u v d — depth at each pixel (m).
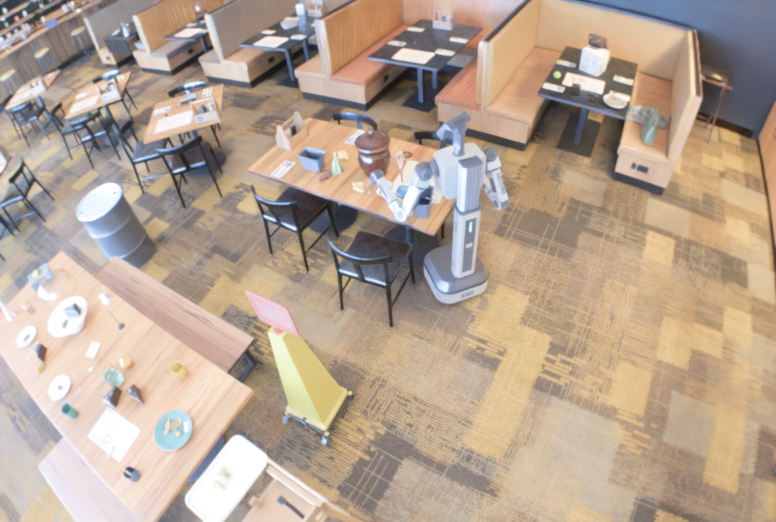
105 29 7.436
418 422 2.832
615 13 4.542
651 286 3.342
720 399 2.639
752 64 4.029
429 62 4.588
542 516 2.349
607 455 2.533
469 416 2.826
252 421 2.915
